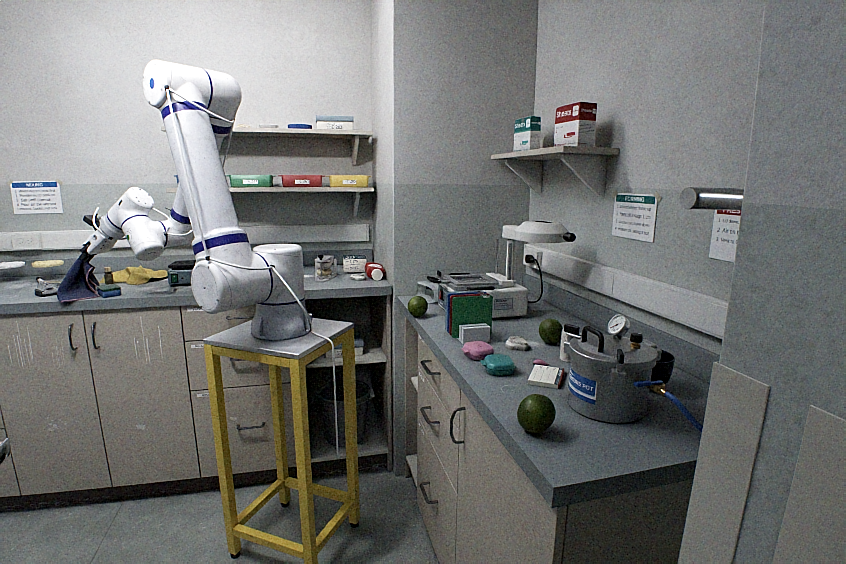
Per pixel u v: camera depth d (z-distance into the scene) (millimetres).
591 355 926
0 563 1545
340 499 1803
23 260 2078
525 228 1508
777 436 250
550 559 772
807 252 230
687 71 1149
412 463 2049
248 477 2049
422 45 1779
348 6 2222
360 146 2376
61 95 1998
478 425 1094
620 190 1434
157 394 1824
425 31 1770
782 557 245
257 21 2138
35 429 1732
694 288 1169
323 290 1893
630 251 1403
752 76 975
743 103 1002
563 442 860
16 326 1644
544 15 1816
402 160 1852
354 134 2143
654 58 1257
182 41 2077
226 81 1435
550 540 770
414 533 1786
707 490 297
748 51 979
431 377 1506
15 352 1660
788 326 242
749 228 263
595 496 756
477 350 1251
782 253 244
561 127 1491
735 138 1028
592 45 1527
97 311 1706
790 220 238
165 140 2146
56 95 1993
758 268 258
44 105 1988
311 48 2222
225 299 1284
